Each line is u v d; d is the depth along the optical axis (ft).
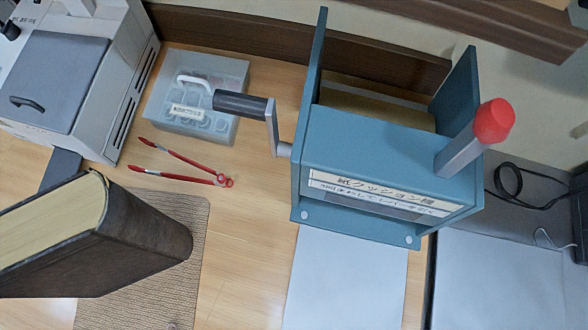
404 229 1.601
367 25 1.623
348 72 1.928
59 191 0.846
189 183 1.729
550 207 2.040
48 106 1.331
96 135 1.500
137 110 1.886
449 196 1.023
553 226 2.114
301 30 1.707
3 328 1.442
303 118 1.118
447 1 0.657
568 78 1.466
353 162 1.064
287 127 1.838
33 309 1.482
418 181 1.041
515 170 2.222
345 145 1.084
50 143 1.627
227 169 1.755
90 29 1.516
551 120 1.807
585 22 1.165
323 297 1.515
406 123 1.513
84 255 0.915
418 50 1.675
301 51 1.863
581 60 1.340
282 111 1.873
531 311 1.762
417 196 1.061
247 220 1.662
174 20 1.846
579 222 2.019
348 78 1.949
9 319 1.459
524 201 2.184
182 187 1.721
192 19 1.808
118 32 1.520
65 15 1.566
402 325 1.482
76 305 1.499
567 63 1.386
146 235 1.089
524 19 0.623
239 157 1.778
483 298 1.803
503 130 0.687
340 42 1.712
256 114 1.010
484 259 1.883
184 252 1.500
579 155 2.033
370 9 1.522
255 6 1.694
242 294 1.539
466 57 1.257
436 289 1.832
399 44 1.679
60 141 1.502
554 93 1.597
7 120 1.414
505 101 0.700
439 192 1.028
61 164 1.646
